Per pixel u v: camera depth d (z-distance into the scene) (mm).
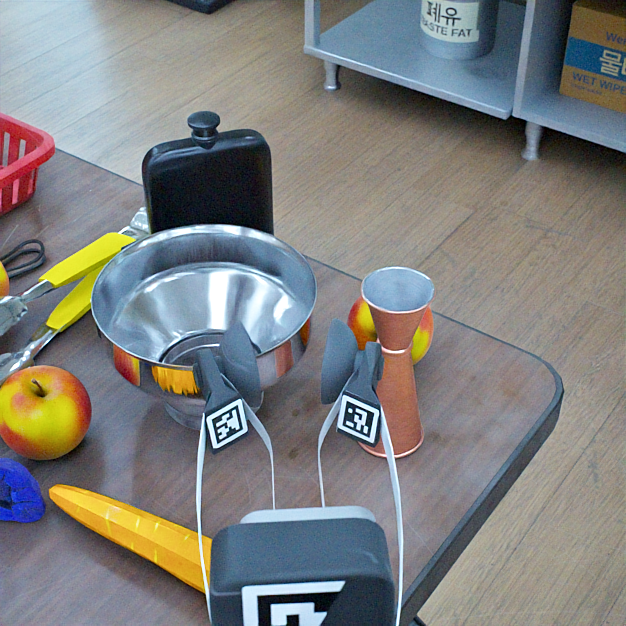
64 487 666
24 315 829
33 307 836
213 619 310
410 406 700
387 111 2484
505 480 715
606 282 2005
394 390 688
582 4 2173
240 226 754
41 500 668
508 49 2456
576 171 2291
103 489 697
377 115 2470
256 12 2883
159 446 725
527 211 2180
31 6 2917
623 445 1695
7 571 649
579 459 1673
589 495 1618
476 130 2419
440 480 702
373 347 493
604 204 2197
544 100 2279
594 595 1484
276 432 734
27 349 792
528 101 2268
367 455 718
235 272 774
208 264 774
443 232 2126
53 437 684
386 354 673
